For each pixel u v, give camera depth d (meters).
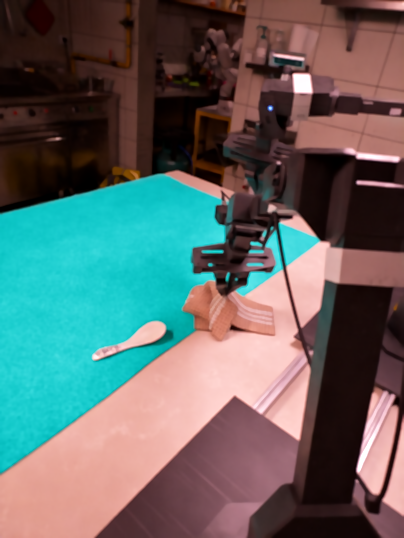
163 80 3.822
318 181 0.252
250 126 2.612
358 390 0.269
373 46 2.032
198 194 1.370
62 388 0.604
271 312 0.828
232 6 4.362
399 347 0.734
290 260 1.039
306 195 0.253
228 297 0.779
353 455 0.282
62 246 0.965
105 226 1.083
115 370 0.648
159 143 4.026
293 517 0.282
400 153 2.137
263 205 0.444
